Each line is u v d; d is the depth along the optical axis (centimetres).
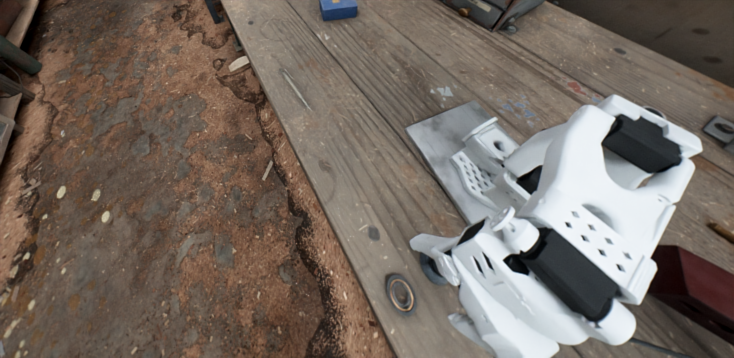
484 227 20.4
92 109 155.7
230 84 154.0
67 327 91.0
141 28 203.9
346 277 88.9
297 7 74.0
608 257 16.1
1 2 204.5
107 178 125.5
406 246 35.4
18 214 119.3
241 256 97.8
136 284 96.5
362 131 47.0
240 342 82.9
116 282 97.7
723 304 25.6
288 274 92.4
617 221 17.6
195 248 101.5
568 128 22.0
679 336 27.4
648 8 50.6
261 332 83.7
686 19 47.0
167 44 186.5
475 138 36.6
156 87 160.4
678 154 20.1
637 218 17.5
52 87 173.1
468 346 28.9
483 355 28.3
